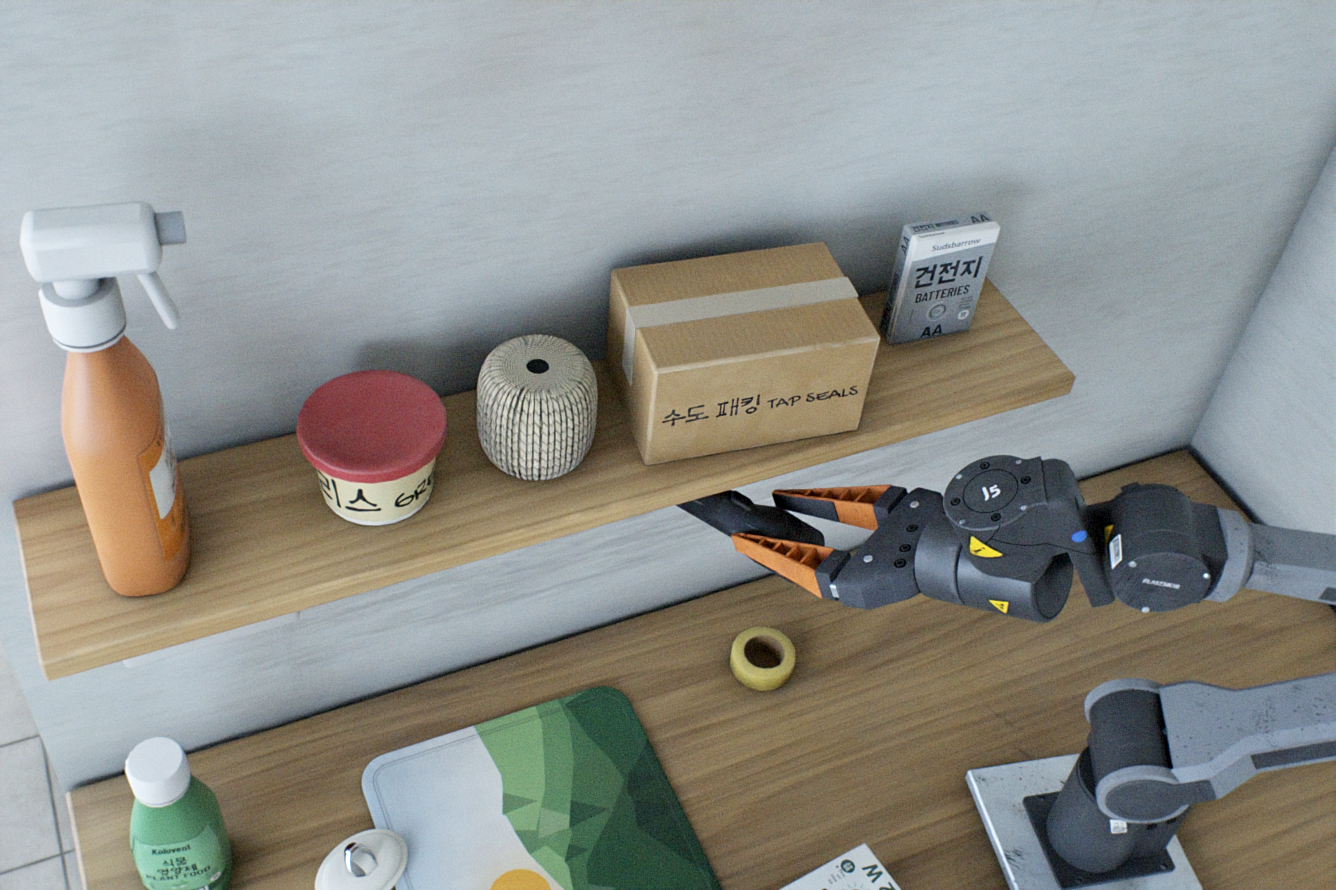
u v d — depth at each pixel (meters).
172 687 1.072
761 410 0.932
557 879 1.072
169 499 0.801
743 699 1.199
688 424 0.921
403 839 1.085
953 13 0.930
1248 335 1.348
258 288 0.855
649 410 0.905
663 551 1.211
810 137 0.954
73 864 1.949
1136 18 1.003
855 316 0.928
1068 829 1.081
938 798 1.147
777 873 1.092
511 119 0.846
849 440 0.971
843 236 1.034
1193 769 0.982
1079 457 1.387
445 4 0.777
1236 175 1.177
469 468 0.926
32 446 0.867
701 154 0.925
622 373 0.958
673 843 1.100
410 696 1.177
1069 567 0.912
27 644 0.980
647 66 0.860
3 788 2.019
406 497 0.874
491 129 0.845
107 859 1.060
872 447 0.987
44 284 0.718
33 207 0.760
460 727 1.160
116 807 1.089
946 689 1.221
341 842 1.083
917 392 1.008
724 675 1.214
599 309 0.984
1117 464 1.427
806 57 0.905
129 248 0.695
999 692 1.223
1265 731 0.974
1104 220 1.146
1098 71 1.024
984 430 1.285
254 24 0.740
